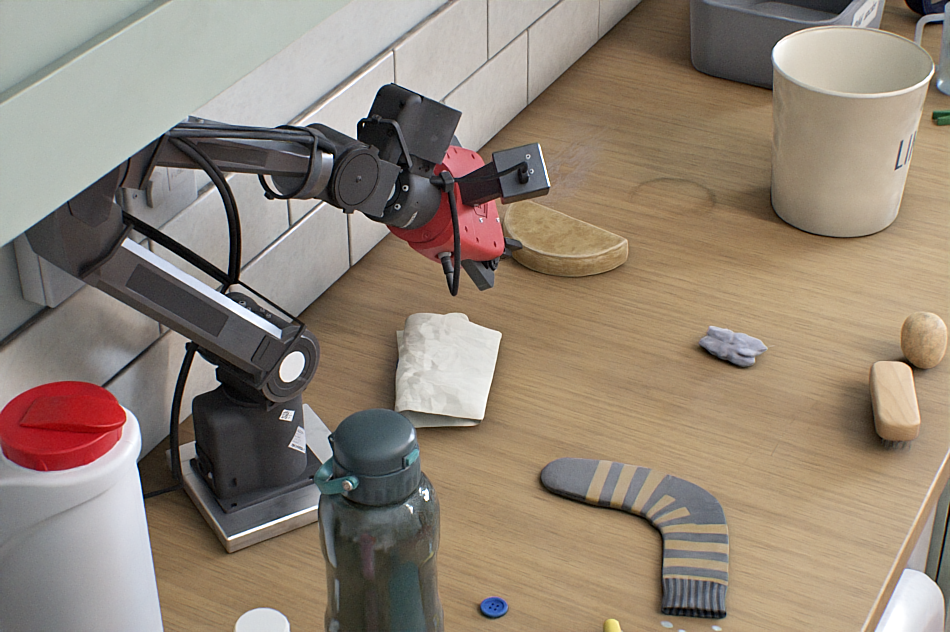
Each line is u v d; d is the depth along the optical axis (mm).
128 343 1431
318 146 1329
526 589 1360
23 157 784
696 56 2102
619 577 1371
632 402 1561
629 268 1748
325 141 1324
